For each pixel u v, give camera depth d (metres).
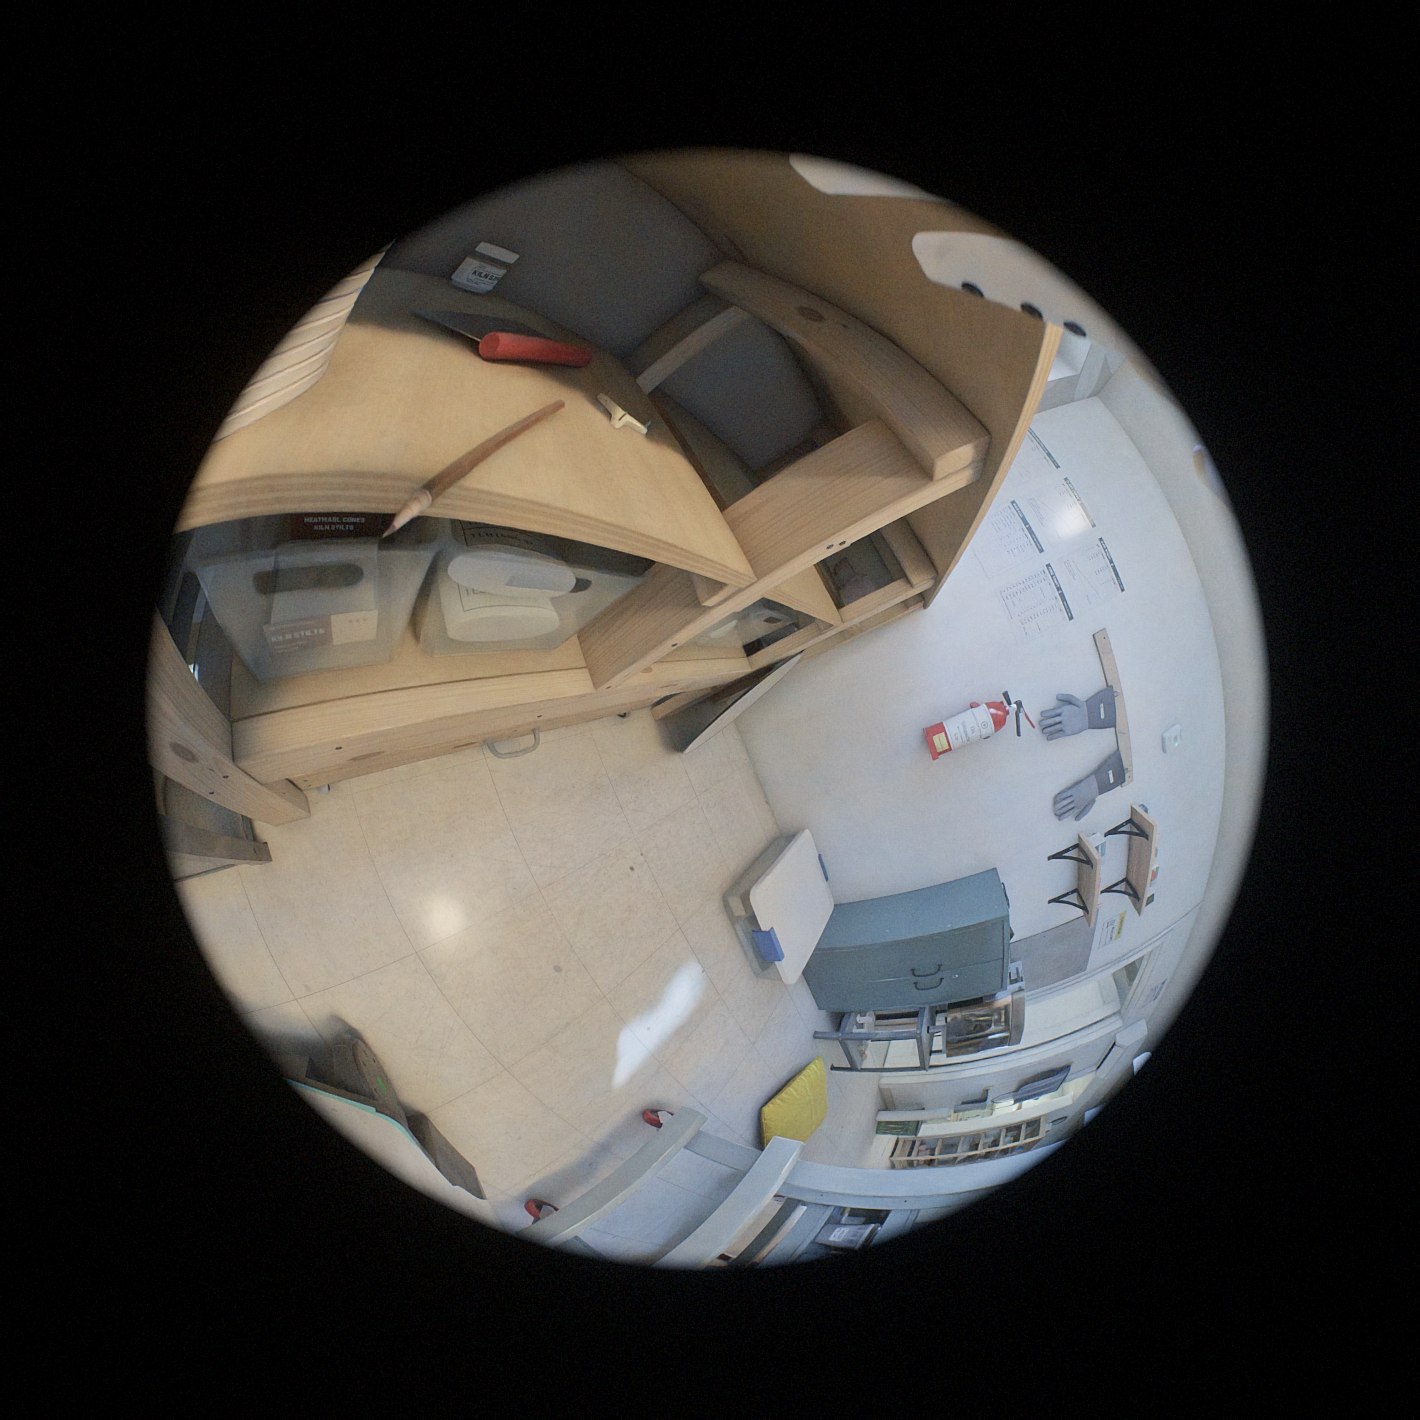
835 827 1.296
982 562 0.844
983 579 0.858
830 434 0.609
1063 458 0.519
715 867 1.031
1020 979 0.641
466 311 0.090
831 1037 0.953
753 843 1.243
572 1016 0.484
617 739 0.932
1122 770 0.559
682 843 0.966
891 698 1.116
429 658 0.268
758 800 1.387
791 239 0.077
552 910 0.588
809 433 0.643
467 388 0.089
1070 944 0.649
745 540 0.297
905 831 1.137
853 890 1.279
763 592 0.331
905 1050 1.415
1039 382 0.056
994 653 0.883
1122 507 0.406
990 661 0.895
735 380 0.446
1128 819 0.547
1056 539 0.651
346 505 0.053
